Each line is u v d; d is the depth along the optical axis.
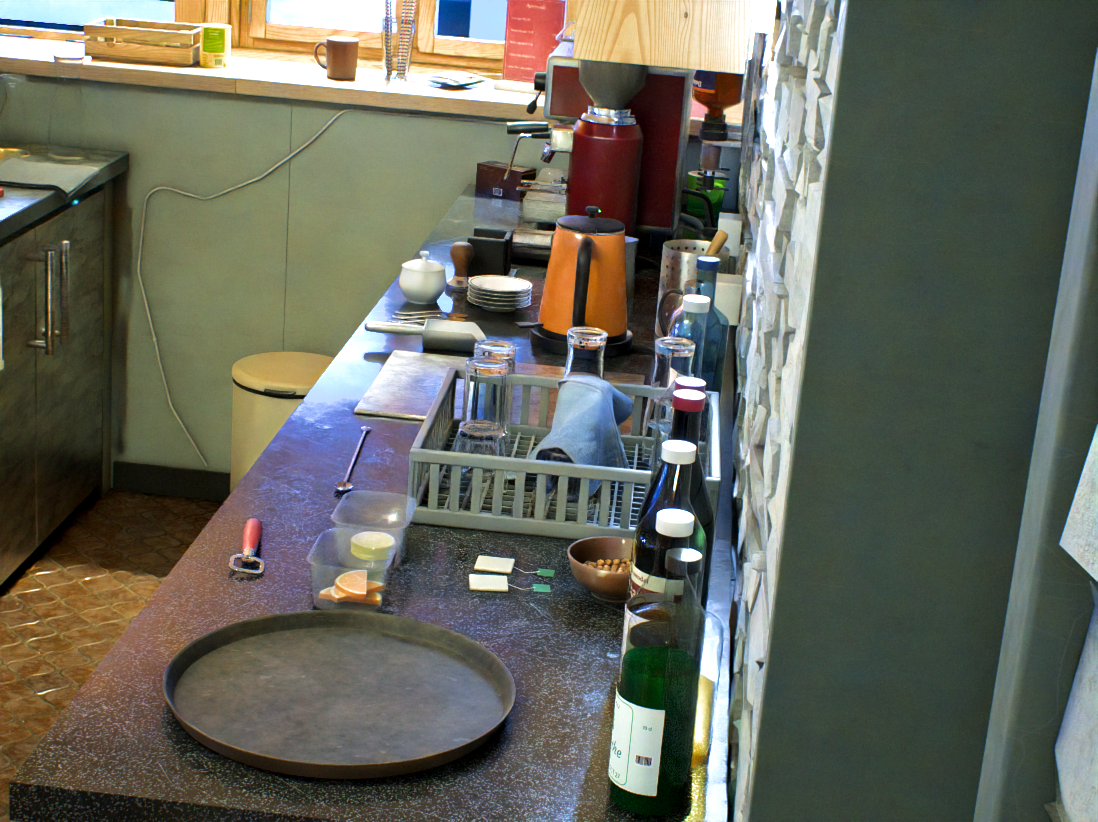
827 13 1.755
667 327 2.915
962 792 1.382
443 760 1.836
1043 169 1.247
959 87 1.237
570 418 2.526
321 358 4.776
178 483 4.997
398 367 3.102
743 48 2.970
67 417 4.618
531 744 1.899
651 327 3.504
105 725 1.869
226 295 4.847
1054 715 0.420
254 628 2.083
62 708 3.831
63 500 4.651
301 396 4.556
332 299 4.823
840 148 1.256
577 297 3.197
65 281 4.332
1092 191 0.390
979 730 1.367
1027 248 1.263
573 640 2.147
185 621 2.116
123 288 4.868
